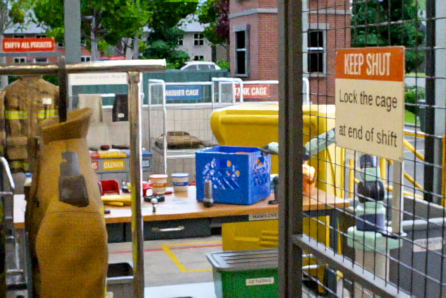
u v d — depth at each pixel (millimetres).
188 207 4024
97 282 1398
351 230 3737
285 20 1881
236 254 4509
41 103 6646
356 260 3747
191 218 3948
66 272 1382
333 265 1663
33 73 1605
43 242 1381
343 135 1579
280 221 1964
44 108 6683
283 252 1950
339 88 1589
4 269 1599
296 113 1882
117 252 6506
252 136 5254
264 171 4233
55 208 1403
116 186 4460
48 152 1544
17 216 3802
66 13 7310
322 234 5148
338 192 5465
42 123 1703
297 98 1878
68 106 7410
